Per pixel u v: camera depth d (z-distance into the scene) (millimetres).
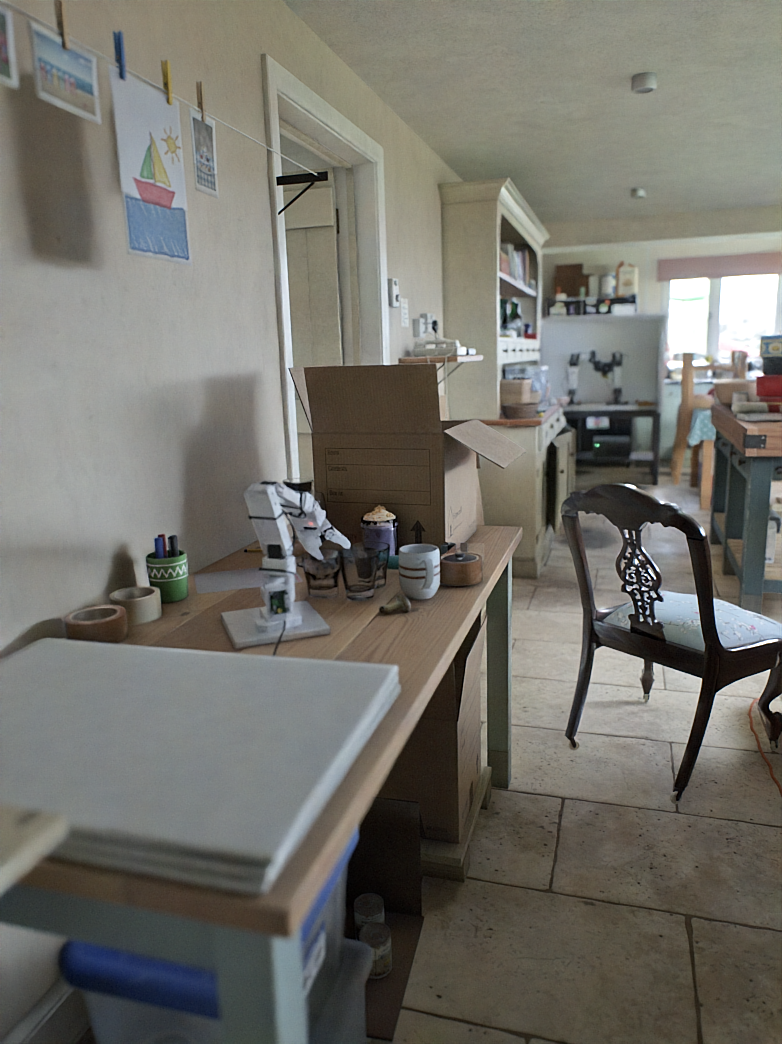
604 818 2109
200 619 1468
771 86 3047
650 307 8389
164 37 1653
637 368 7616
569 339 7735
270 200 2155
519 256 5252
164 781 841
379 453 1818
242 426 2045
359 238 3077
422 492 1804
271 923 694
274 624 1351
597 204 5418
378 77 2812
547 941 1677
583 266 8484
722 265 8043
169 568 1551
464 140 3680
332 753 889
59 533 1395
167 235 1433
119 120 1287
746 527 3525
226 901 704
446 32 2437
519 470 4247
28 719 999
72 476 1423
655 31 2481
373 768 918
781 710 2698
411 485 1809
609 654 3239
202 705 1024
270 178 2142
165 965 937
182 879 728
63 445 1398
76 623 1322
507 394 4661
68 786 837
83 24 1412
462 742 1891
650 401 7649
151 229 1383
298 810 779
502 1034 1452
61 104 1159
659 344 7485
